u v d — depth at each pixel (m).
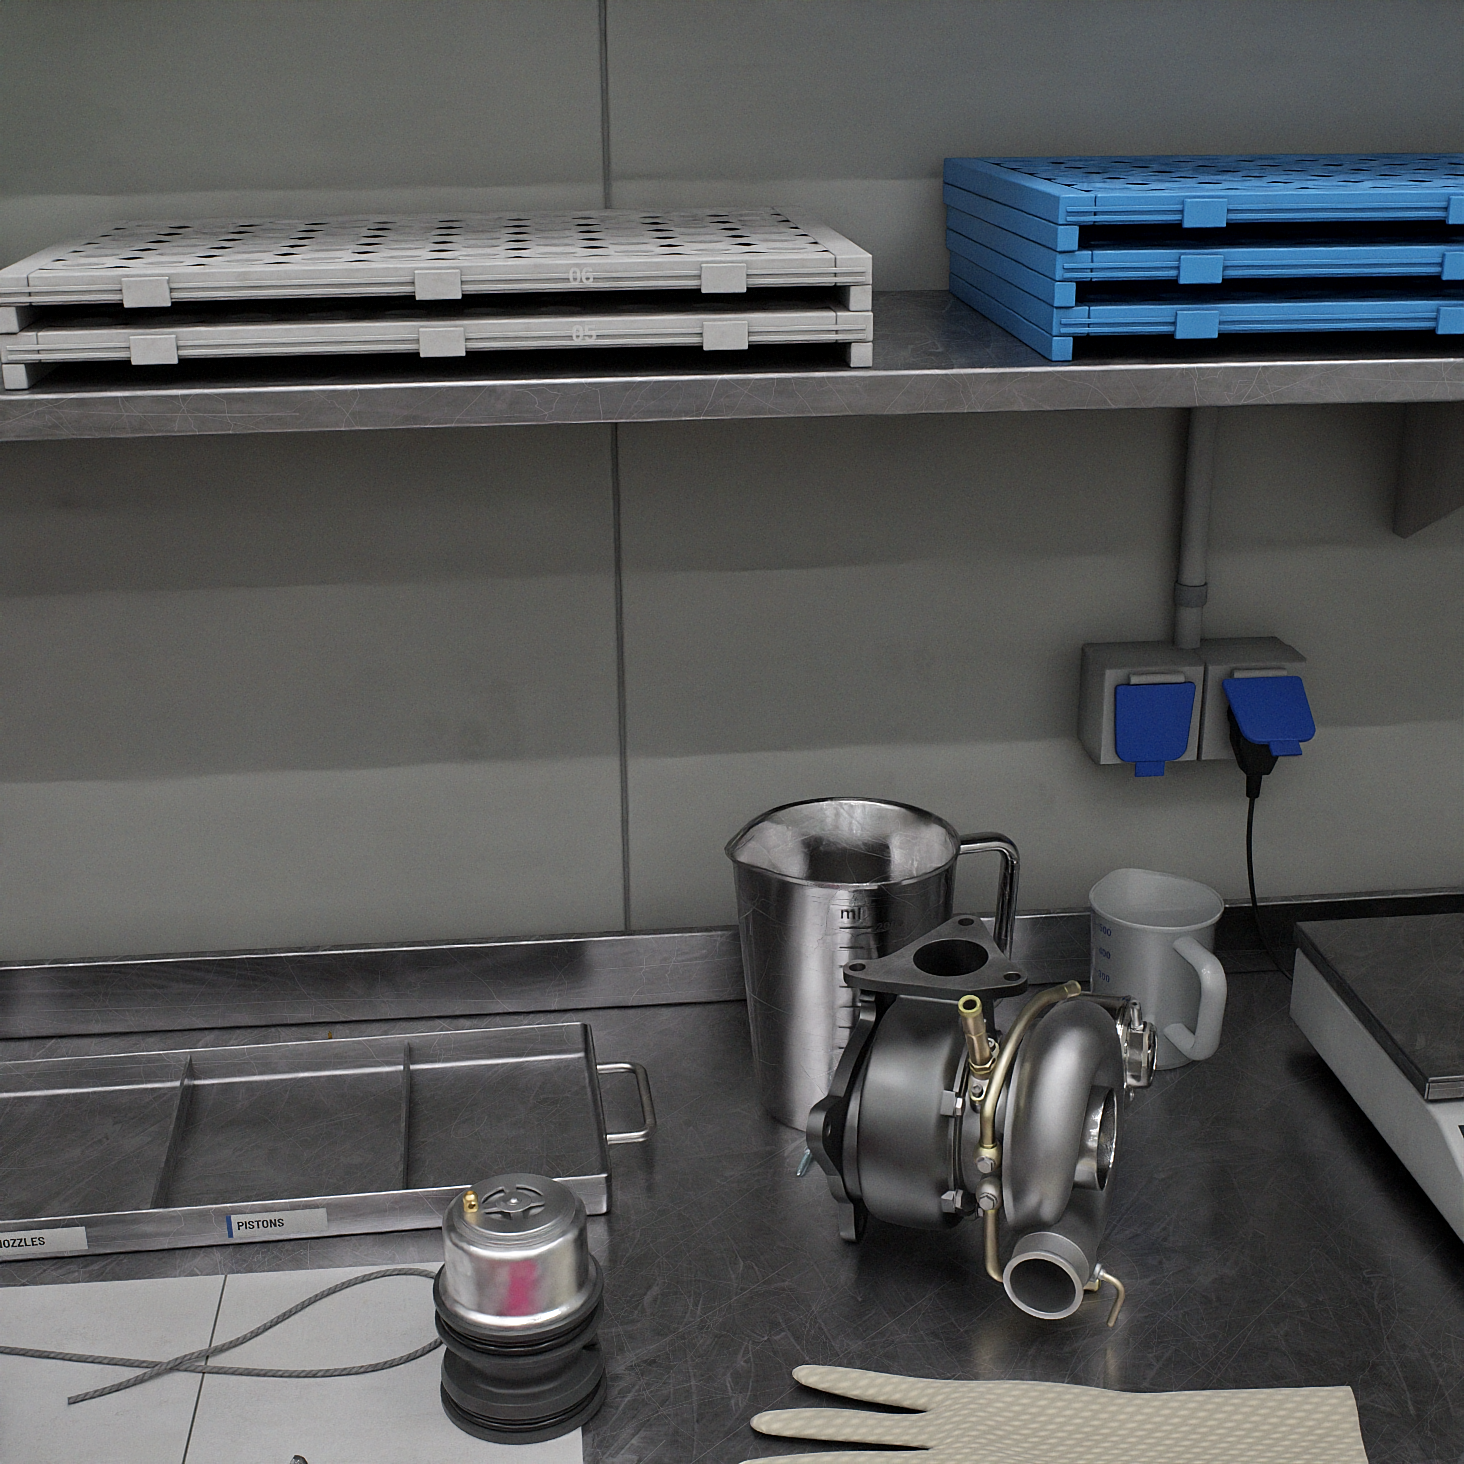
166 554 1.366
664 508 1.390
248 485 1.355
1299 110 1.337
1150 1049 1.209
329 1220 1.186
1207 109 1.331
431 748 1.435
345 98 1.273
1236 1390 1.034
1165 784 1.504
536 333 1.031
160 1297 1.135
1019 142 1.326
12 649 1.378
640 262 1.025
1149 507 1.426
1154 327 1.065
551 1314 0.999
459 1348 1.007
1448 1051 1.208
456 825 1.458
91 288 1.001
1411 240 1.106
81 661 1.386
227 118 1.270
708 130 1.303
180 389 1.016
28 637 1.376
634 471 1.379
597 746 1.447
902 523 1.411
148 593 1.374
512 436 1.361
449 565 1.389
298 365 1.081
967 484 1.406
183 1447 1.014
